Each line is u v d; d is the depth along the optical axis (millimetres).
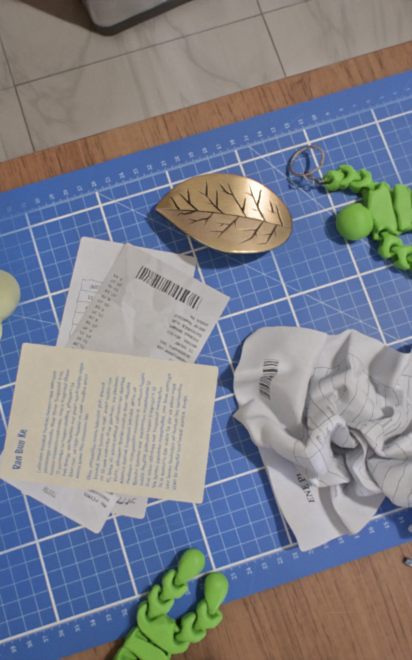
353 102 390
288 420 338
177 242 376
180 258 373
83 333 365
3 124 1273
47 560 345
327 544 346
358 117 389
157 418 356
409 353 363
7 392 361
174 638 334
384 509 348
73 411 357
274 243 353
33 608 341
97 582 343
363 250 374
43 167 387
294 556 345
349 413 335
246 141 386
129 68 1292
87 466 352
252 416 341
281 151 385
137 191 381
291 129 388
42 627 339
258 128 388
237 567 344
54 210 380
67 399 358
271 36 1302
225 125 391
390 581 344
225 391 360
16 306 366
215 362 363
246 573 343
